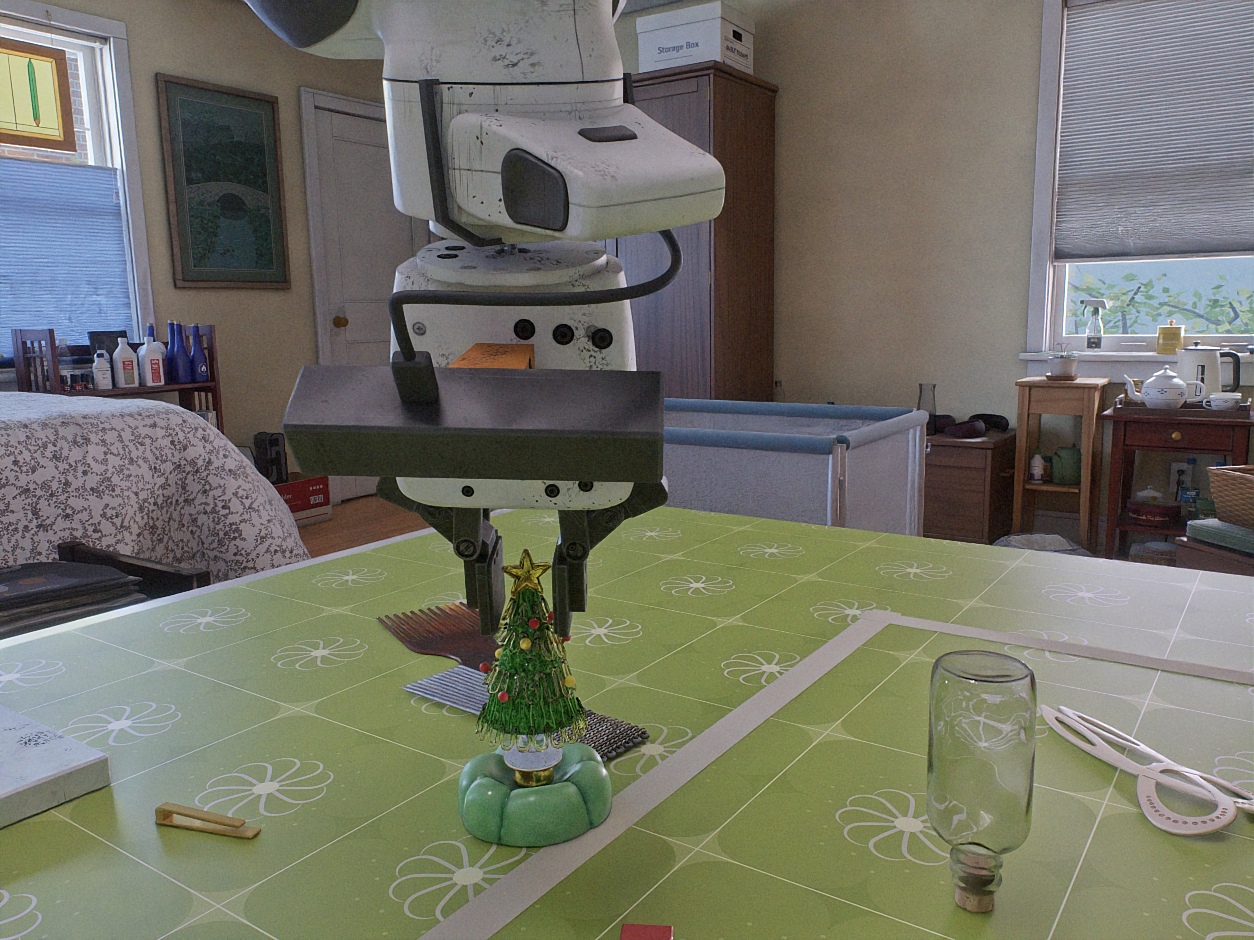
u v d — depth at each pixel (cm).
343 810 47.7
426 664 67.2
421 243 553.8
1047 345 394.8
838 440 210.0
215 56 441.3
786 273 450.7
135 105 412.8
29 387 371.6
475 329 37.1
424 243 555.7
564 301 29.5
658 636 72.1
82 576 163.0
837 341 441.6
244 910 39.9
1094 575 86.0
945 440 372.6
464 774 46.9
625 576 88.4
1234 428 321.8
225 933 38.4
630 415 31.1
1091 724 55.8
